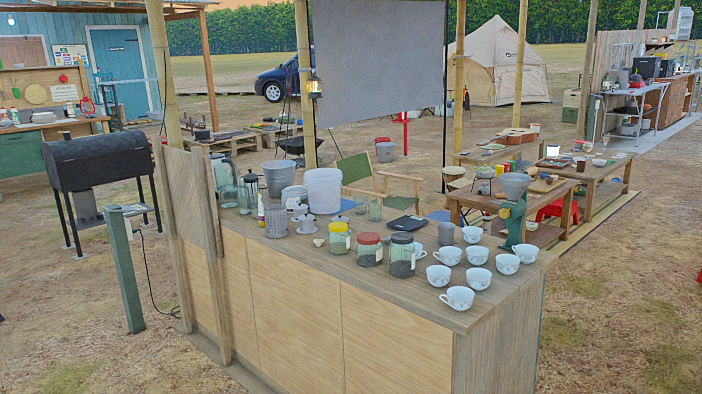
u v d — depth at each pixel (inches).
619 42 293.19
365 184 228.27
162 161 101.25
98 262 154.82
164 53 107.87
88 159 154.49
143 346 110.24
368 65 162.46
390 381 67.54
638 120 304.99
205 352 107.00
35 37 351.88
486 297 61.19
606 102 287.24
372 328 67.48
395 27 168.51
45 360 106.52
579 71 850.64
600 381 93.86
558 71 868.11
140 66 409.64
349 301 69.74
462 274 67.35
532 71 467.86
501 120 386.56
